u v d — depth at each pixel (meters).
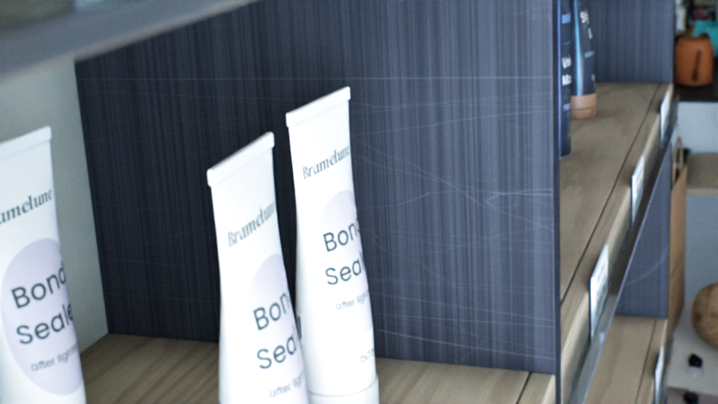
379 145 0.622
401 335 0.651
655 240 1.397
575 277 0.761
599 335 0.761
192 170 0.665
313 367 0.561
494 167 0.604
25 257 0.498
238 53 0.634
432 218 0.624
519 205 0.606
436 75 0.600
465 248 0.623
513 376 0.625
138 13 0.179
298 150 0.523
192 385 0.638
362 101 0.618
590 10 1.345
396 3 0.596
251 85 0.637
